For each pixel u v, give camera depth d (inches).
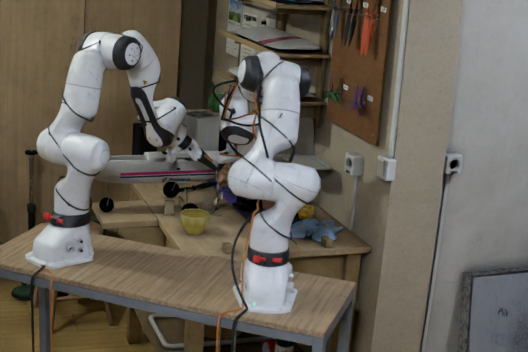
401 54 113.11
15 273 103.29
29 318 163.73
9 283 178.55
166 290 100.30
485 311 138.12
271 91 98.24
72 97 103.12
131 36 108.98
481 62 128.85
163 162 128.30
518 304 140.30
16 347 151.91
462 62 127.73
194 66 196.38
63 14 168.94
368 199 124.18
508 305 139.60
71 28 170.24
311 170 97.30
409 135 116.61
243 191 97.26
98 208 130.41
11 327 159.30
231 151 121.91
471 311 137.16
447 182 132.28
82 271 103.62
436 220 121.91
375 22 117.76
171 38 177.92
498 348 139.95
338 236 125.85
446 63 115.49
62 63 171.61
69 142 103.39
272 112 97.58
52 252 104.04
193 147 122.53
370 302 124.26
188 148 122.52
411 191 119.16
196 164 130.05
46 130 105.56
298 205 97.50
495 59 129.55
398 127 115.71
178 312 97.46
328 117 133.02
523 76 132.13
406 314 124.74
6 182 174.52
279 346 133.00
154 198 136.73
